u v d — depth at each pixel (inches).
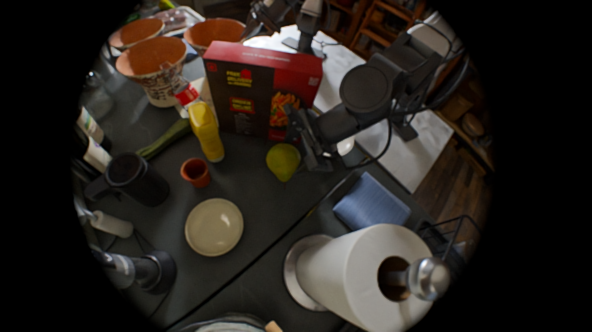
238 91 14.29
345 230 15.60
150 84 15.96
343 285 5.59
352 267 5.82
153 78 15.12
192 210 13.94
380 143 21.36
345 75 8.17
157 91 17.40
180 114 19.68
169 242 13.41
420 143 22.31
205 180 14.99
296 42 29.93
